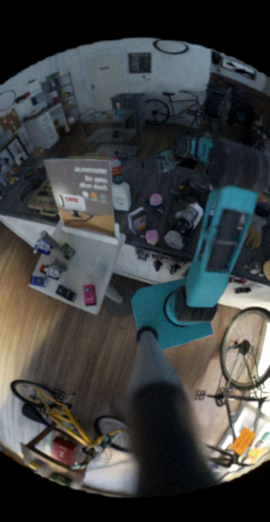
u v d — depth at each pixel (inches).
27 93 49.45
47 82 56.98
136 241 30.23
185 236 26.33
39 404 33.68
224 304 58.85
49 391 47.18
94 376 51.50
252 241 29.16
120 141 67.45
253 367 49.71
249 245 29.60
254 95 74.11
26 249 69.57
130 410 3.32
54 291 18.62
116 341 55.98
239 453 15.72
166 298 25.63
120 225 31.50
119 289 61.68
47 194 33.70
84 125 113.72
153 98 88.43
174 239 26.73
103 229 19.10
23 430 38.05
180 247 27.85
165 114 96.19
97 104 100.76
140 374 5.10
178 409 2.62
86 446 22.52
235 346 43.30
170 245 29.57
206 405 46.03
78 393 48.88
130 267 51.57
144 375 4.78
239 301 50.28
